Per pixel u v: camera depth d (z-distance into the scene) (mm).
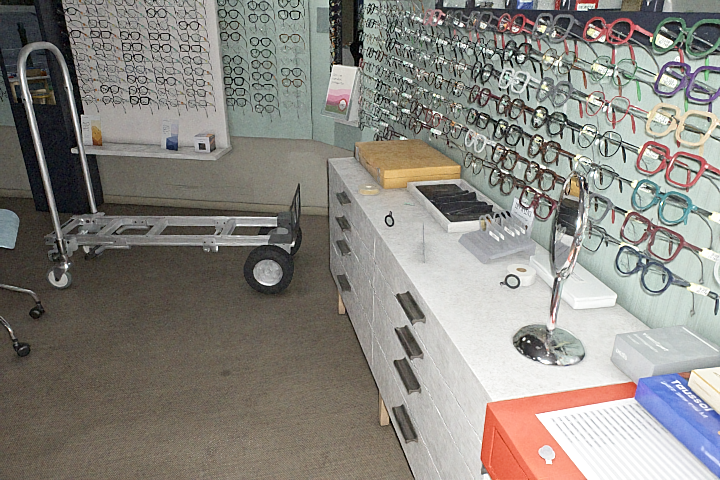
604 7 3154
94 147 3682
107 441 1899
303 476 1761
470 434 1062
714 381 865
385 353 1673
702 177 1010
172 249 3350
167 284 2938
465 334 1131
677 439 858
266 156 3797
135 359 2327
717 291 999
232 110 3658
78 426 1966
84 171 3025
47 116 3634
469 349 1082
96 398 2101
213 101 3596
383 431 1945
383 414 1944
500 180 1480
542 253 1500
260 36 3447
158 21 3447
